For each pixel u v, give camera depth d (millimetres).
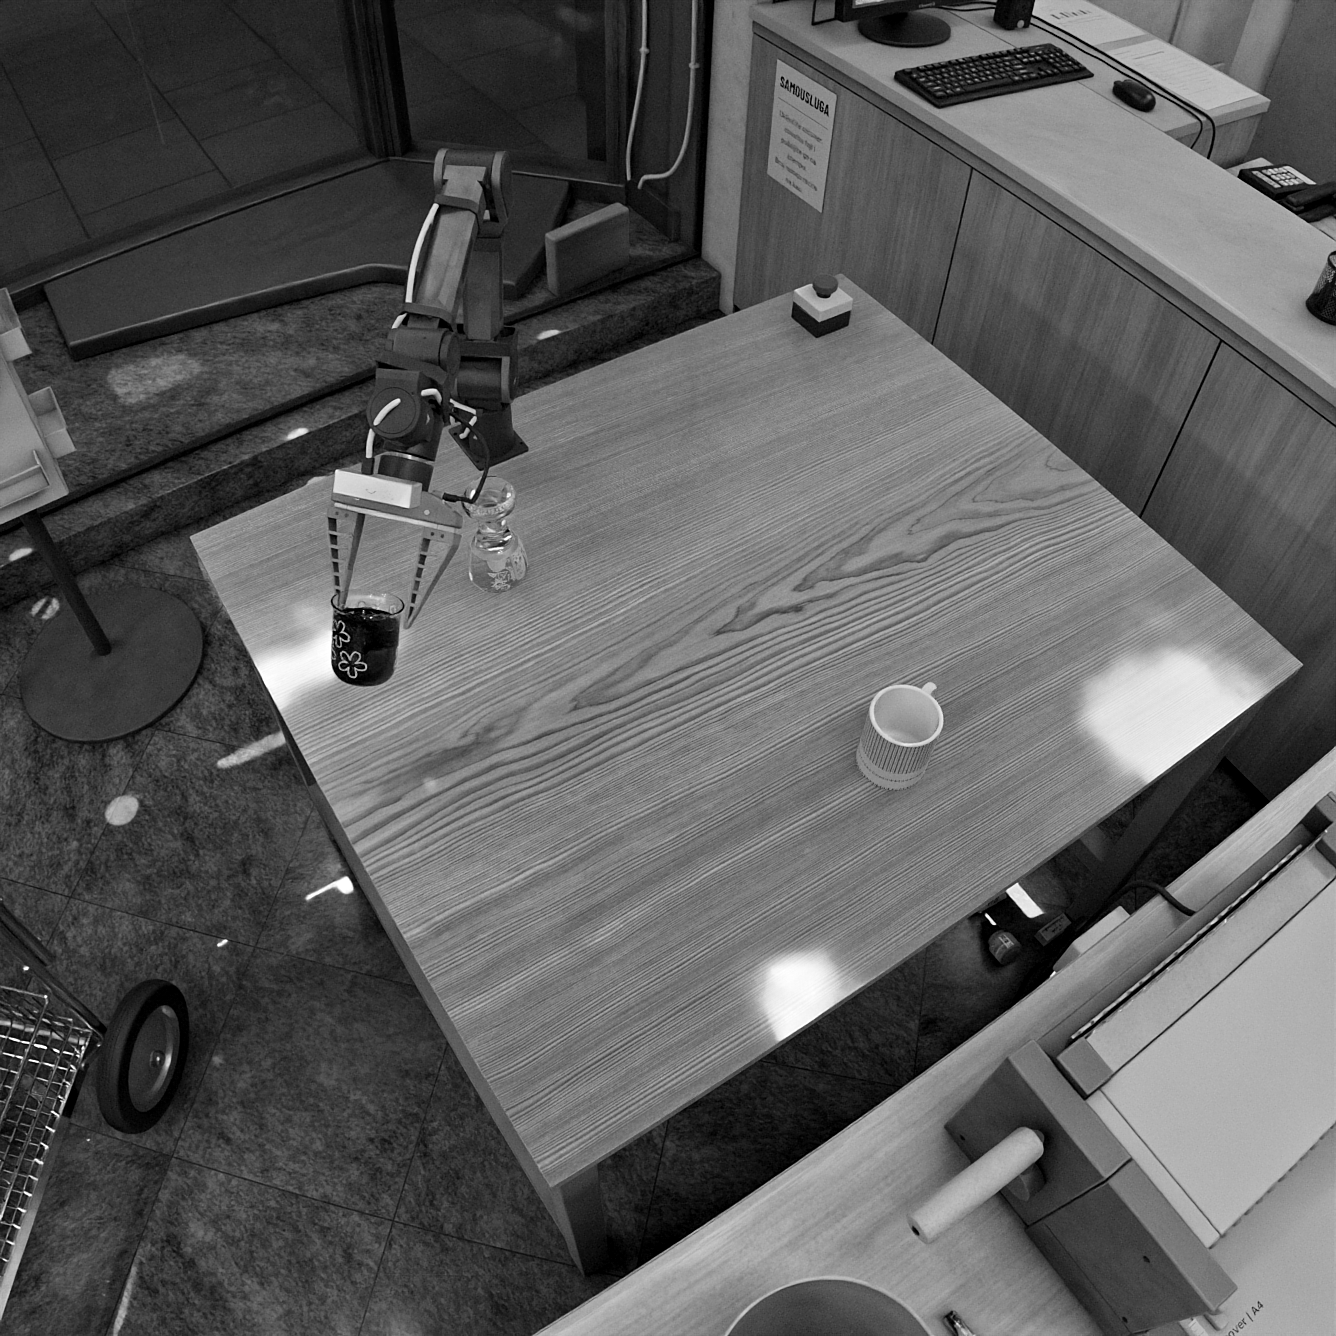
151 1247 1702
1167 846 2169
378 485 1162
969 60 2207
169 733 2296
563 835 1256
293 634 1417
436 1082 1887
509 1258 1718
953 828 1266
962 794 1293
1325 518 1768
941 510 1561
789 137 2525
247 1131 1825
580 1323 890
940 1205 767
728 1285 910
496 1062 1104
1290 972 859
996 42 2327
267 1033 1929
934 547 1519
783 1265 920
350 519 1236
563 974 1161
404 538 1516
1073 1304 895
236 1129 1826
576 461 1606
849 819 1272
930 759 1320
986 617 1449
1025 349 2212
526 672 1387
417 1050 1920
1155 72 2282
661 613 1444
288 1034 1929
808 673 1392
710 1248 928
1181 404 1934
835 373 1732
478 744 1325
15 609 2488
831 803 1284
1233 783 2256
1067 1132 786
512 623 1432
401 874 1224
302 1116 1844
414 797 1282
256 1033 1928
